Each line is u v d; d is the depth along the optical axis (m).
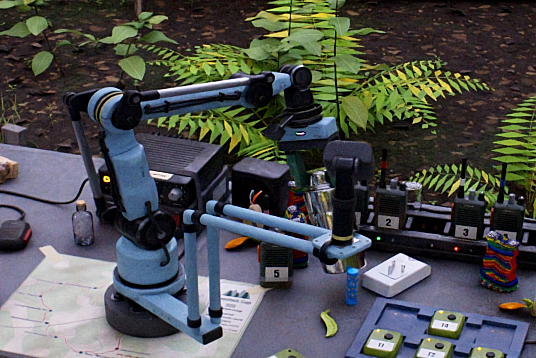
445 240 2.206
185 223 1.722
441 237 2.215
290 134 2.026
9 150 2.583
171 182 2.212
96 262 2.160
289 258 2.080
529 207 3.876
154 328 1.934
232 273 2.151
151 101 1.808
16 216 2.308
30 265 2.139
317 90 4.285
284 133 1.968
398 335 1.935
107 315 1.968
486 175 3.907
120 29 4.227
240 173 2.302
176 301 1.906
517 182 3.923
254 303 2.059
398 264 2.149
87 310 2.010
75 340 1.923
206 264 2.176
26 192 2.404
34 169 2.503
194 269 1.762
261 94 1.923
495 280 2.123
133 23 4.300
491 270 2.124
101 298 2.048
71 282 2.091
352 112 3.751
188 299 1.791
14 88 4.580
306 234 1.639
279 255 2.074
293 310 2.046
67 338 1.927
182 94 1.794
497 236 2.115
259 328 1.989
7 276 2.099
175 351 1.912
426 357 1.878
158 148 2.341
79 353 1.890
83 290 2.069
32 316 1.981
